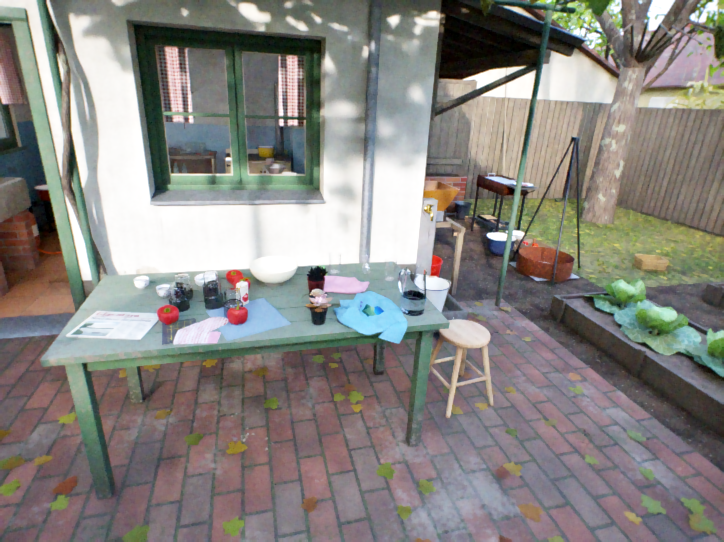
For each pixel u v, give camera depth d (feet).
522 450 7.319
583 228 21.520
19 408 7.705
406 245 11.640
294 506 6.113
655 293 14.068
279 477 6.567
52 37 7.788
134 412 7.746
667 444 7.614
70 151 8.367
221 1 8.593
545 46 10.141
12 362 8.970
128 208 9.537
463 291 13.497
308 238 10.858
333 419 7.815
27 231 13.208
